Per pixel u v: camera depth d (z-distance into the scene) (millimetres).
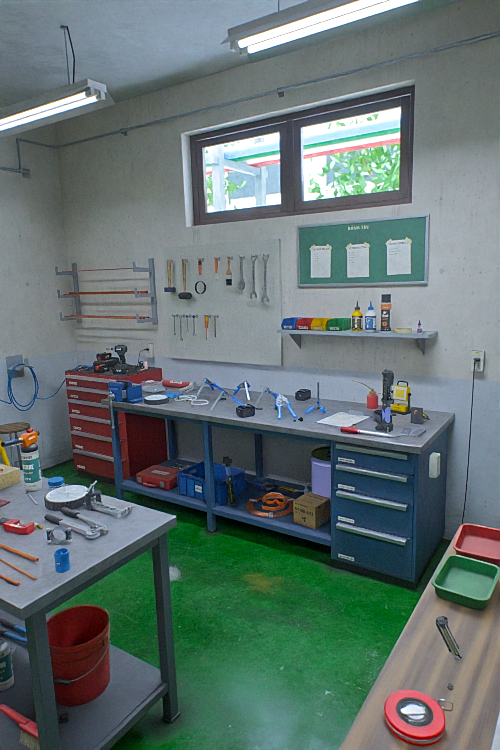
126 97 4249
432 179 3120
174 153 4131
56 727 1618
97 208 4704
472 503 3314
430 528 3083
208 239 4091
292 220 3668
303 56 3426
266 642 2532
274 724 2070
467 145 2988
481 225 3017
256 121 3802
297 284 3731
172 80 3918
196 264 4157
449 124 3021
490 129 2912
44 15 2914
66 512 2007
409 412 3291
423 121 3094
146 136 4256
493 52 2844
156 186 4288
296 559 3259
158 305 4498
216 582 3042
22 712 1947
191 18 2997
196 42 3302
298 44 2421
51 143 4809
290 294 3775
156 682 2068
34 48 3317
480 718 1047
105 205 4643
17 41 3215
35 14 2900
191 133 4074
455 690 1117
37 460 2253
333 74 3338
